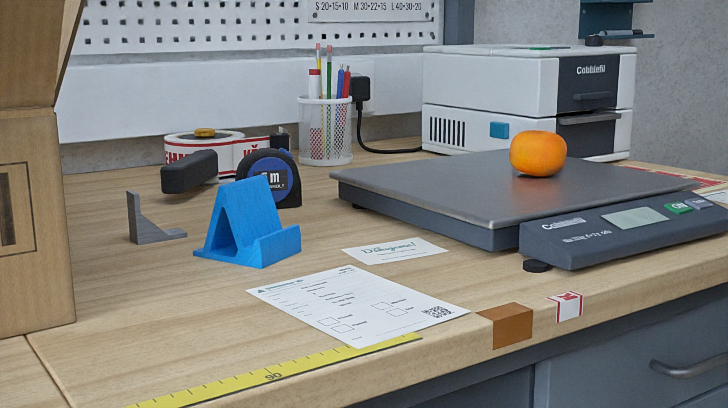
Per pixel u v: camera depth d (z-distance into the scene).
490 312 0.574
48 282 0.543
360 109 1.264
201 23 1.153
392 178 0.858
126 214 0.872
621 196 0.768
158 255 0.720
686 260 0.695
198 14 1.148
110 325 0.556
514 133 1.082
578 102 1.082
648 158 1.845
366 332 0.537
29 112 0.515
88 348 0.518
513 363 0.637
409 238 0.770
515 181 0.838
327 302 0.596
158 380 0.471
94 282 0.647
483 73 1.117
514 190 0.795
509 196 0.768
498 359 0.626
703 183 1.001
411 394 0.579
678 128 1.889
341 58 1.259
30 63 0.492
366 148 1.268
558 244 0.659
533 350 0.648
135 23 1.099
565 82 1.060
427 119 1.238
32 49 0.486
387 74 1.315
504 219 0.686
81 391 0.458
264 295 0.612
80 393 0.456
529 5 1.540
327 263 0.693
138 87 1.084
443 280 0.646
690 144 1.928
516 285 0.633
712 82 1.931
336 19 1.274
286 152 0.886
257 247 0.675
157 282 0.646
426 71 1.223
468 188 0.805
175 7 1.127
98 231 0.803
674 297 0.682
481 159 0.968
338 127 1.137
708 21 1.875
